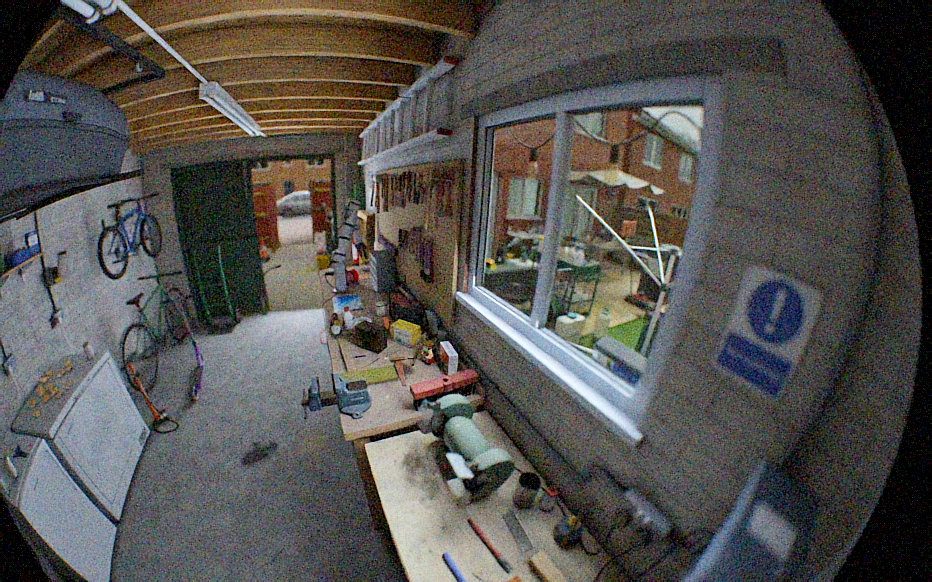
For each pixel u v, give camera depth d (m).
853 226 0.138
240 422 1.968
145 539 0.860
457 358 1.314
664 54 0.360
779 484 0.202
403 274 2.113
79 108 0.346
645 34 0.378
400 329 1.577
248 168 3.066
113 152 0.641
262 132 2.757
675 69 0.354
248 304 3.658
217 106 1.297
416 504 0.800
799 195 0.223
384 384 1.282
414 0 0.759
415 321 1.731
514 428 1.045
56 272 1.020
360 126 2.871
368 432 1.040
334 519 1.390
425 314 1.703
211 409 2.028
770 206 0.275
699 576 0.151
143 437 1.471
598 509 0.660
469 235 1.223
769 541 0.137
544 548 0.653
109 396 1.194
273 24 0.859
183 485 1.322
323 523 1.354
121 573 0.555
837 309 0.181
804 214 0.222
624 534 0.565
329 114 2.378
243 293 3.598
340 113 2.415
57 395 0.751
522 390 0.979
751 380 0.327
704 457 0.401
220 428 1.865
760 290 0.311
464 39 0.979
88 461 0.793
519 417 0.977
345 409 1.093
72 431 0.739
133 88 0.855
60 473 0.514
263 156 3.034
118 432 1.189
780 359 0.278
